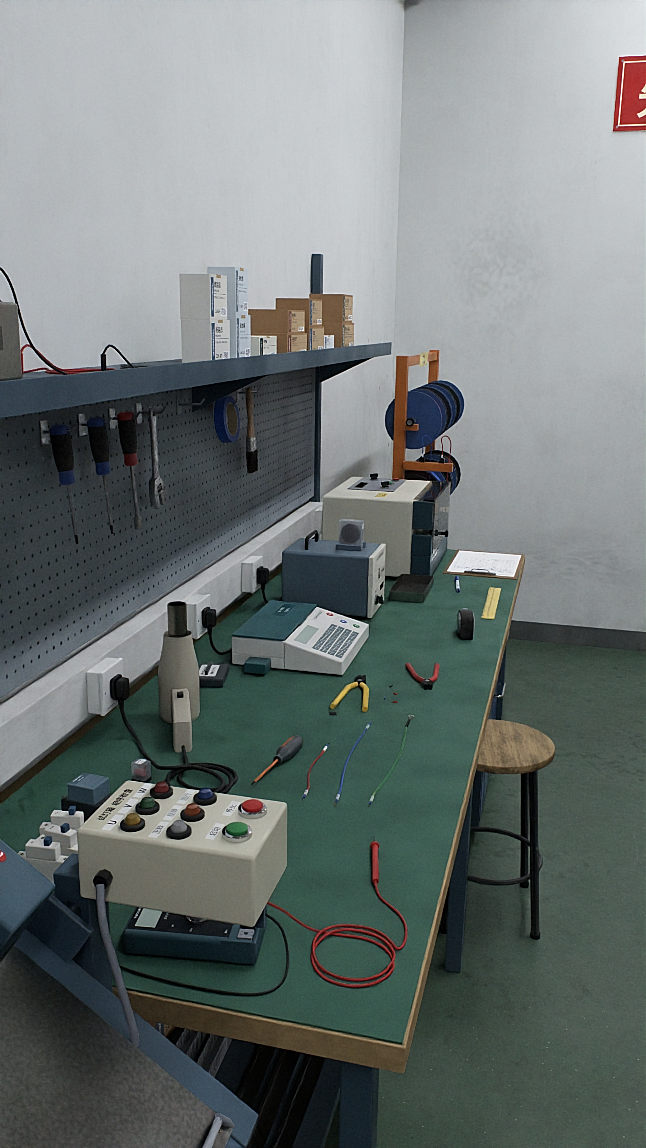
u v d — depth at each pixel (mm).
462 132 4407
